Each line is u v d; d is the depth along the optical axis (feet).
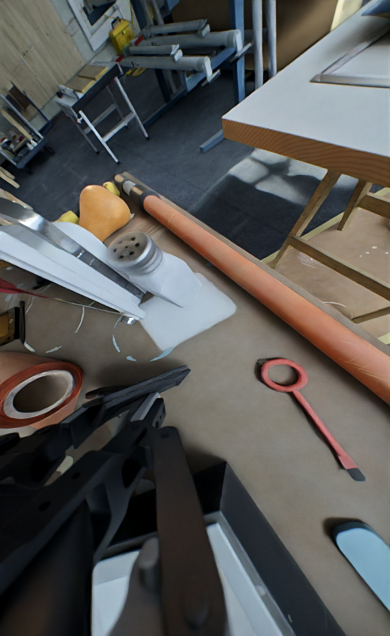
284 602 0.275
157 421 0.328
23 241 0.398
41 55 8.472
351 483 0.383
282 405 0.464
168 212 0.674
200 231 0.597
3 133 9.985
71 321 0.846
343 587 0.347
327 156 0.826
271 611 0.231
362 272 1.977
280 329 0.517
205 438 0.506
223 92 5.209
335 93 0.843
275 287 0.457
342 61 0.872
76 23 8.195
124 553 0.303
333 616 0.342
